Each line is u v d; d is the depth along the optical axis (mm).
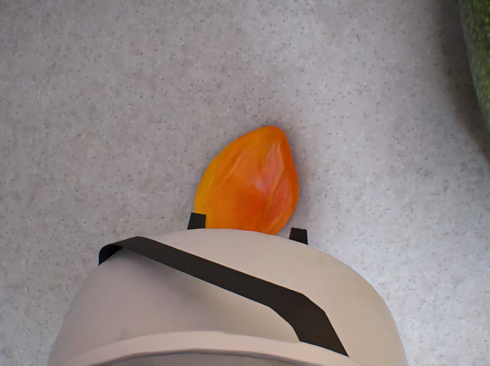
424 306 199
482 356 199
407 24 192
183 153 199
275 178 191
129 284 118
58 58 199
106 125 200
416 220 197
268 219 193
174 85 197
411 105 194
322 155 197
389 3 192
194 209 197
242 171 191
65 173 202
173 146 199
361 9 193
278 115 197
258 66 196
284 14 194
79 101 199
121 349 84
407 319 200
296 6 194
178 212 201
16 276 205
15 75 200
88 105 199
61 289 205
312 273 123
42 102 200
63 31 198
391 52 193
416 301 199
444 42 192
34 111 201
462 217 196
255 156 191
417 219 197
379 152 196
